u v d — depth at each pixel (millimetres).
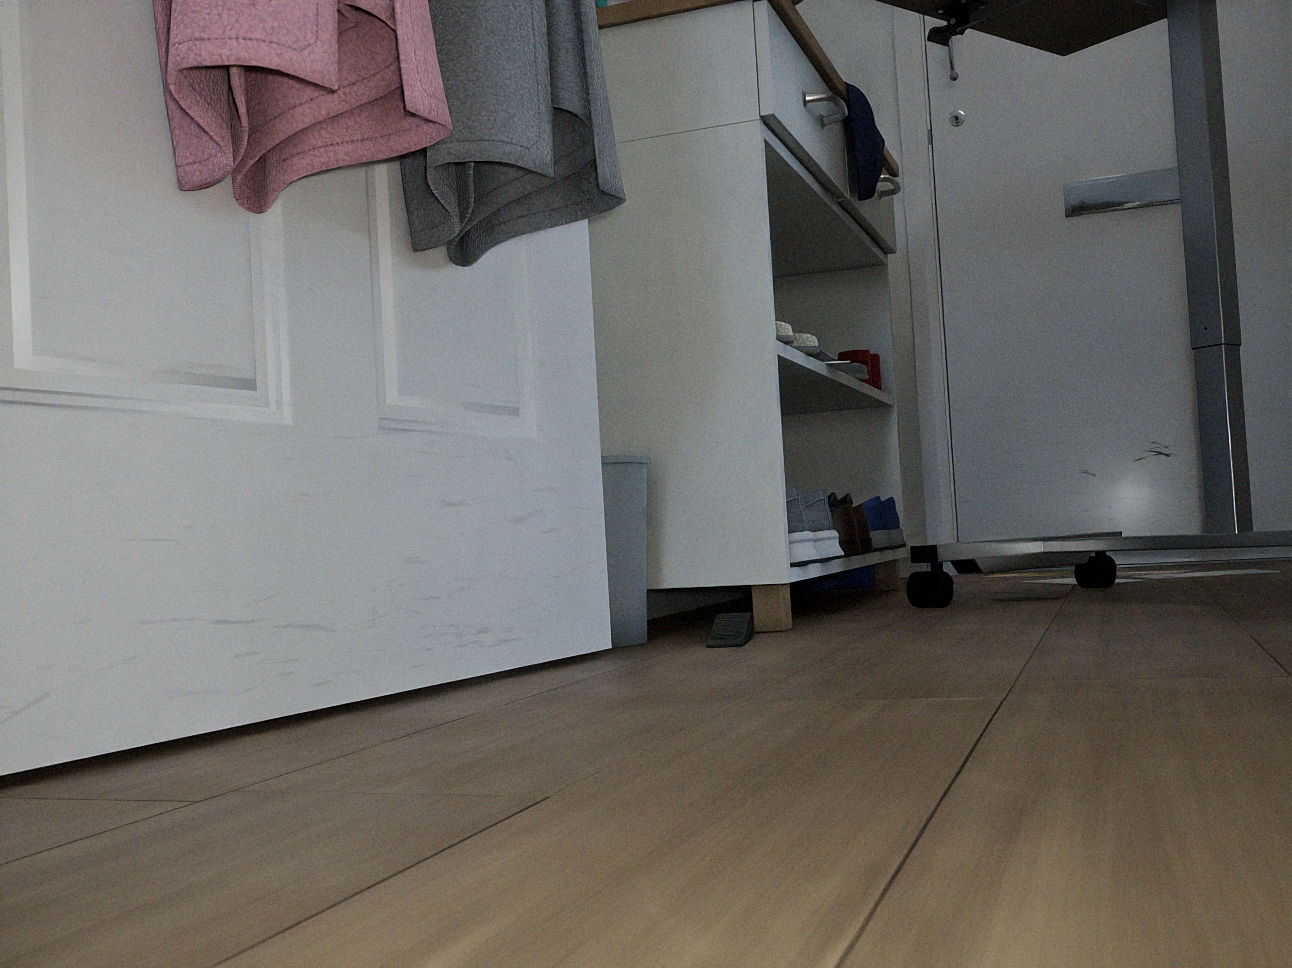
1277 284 2704
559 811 616
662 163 1638
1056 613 1649
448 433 1185
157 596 881
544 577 1307
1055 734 751
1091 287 2829
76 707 819
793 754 735
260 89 920
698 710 938
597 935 421
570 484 1363
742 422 1597
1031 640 1315
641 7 1640
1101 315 2821
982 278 2907
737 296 1602
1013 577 2650
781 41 1657
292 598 993
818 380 1940
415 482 1135
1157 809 551
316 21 830
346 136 937
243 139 891
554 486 1335
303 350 1022
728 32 1611
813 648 1363
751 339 1595
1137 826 524
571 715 950
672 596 2094
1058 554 2041
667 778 684
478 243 1177
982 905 429
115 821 653
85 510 835
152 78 911
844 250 2303
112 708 843
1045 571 2838
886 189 2391
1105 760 665
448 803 651
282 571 986
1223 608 1581
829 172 1895
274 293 1007
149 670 871
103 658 840
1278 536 1726
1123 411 2803
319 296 1043
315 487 1024
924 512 2943
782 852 514
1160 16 2091
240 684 941
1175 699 860
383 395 1122
